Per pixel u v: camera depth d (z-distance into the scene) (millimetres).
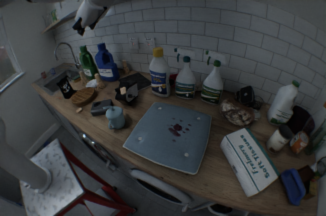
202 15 513
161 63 586
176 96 711
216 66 509
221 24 497
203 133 472
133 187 1150
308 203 153
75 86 940
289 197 208
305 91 391
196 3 484
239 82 635
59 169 400
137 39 788
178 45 696
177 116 543
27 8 772
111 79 893
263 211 232
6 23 611
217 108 611
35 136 1467
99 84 820
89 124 605
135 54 894
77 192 337
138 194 1093
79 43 1132
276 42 385
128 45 869
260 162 307
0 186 592
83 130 577
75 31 1040
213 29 534
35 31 1048
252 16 384
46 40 1254
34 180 288
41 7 943
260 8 335
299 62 350
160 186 589
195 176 383
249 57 519
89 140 839
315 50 246
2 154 182
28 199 273
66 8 480
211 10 473
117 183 1186
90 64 887
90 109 694
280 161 341
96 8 250
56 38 1311
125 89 597
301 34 267
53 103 795
